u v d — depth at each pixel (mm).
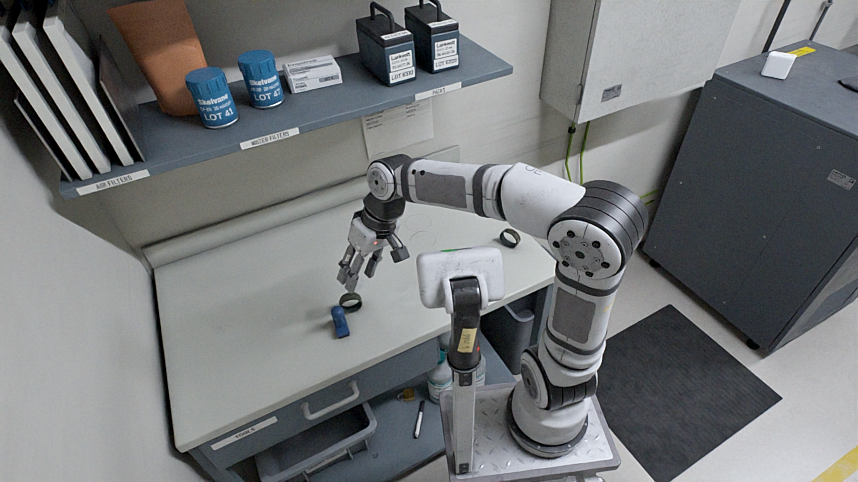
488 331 1980
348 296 1079
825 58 1742
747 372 1913
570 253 580
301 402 1003
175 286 1191
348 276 908
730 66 1726
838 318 2088
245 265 1234
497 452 982
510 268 1189
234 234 1288
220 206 1239
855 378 1881
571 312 682
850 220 1470
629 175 2048
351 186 1373
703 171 1873
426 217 1342
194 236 1236
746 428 1756
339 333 1045
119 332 901
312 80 1004
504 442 997
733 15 1432
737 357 1969
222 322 1103
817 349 1981
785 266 1709
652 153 2028
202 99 868
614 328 2097
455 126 1440
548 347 778
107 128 782
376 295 1143
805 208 1577
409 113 1329
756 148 1652
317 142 1257
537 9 1323
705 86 1744
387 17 1037
